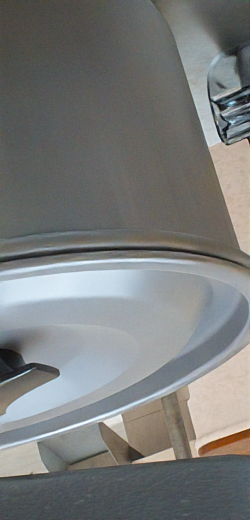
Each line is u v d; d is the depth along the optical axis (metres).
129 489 0.086
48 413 0.517
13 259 0.376
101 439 3.351
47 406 0.510
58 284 0.402
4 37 0.407
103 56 0.424
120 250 0.387
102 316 0.426
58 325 0.445
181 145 0.435
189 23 0.510
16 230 0.383
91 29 0.425
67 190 0.393
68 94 0.408
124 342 0.463
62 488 0.087
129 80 0.427
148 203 0.408
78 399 0.509
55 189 0.392
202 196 0.433
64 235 0.381
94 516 0.083
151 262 0.393
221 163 2.049
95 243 0.384
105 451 3.394
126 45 0.434
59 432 0.550
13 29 0.410
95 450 3.388
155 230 0.398
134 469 0.089
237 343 0.494
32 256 0.378
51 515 0.084
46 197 0.390
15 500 0.086
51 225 0.387
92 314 0.422
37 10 0.416
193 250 0.406
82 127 0.406
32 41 0.411
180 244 0.402
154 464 0.089
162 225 0.408
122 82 0.424
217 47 0.533
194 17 0.507
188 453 3.122
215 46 0.532
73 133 0.403
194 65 0.542
